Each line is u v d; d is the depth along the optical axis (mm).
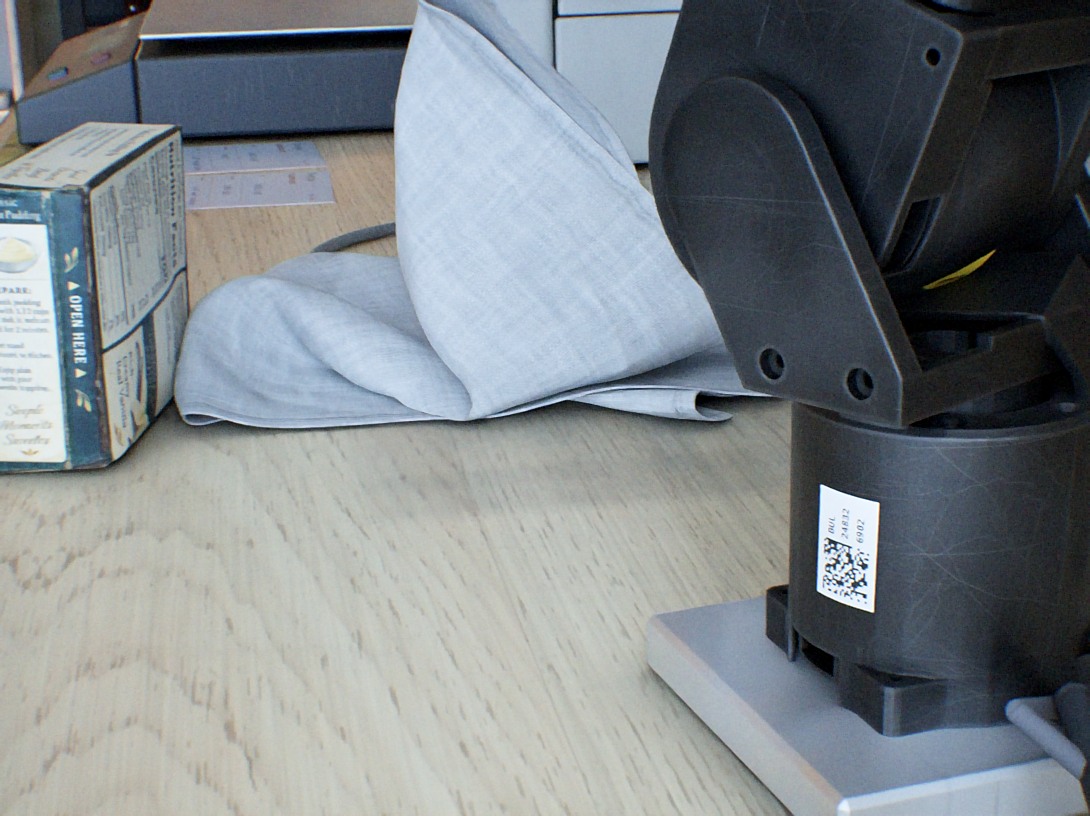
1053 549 345
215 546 491
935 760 339
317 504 521
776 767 350
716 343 616
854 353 326
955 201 337
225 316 629
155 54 1183
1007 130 344
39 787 365
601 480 536
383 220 926
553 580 463
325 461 558
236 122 1188
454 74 604
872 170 327
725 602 413
